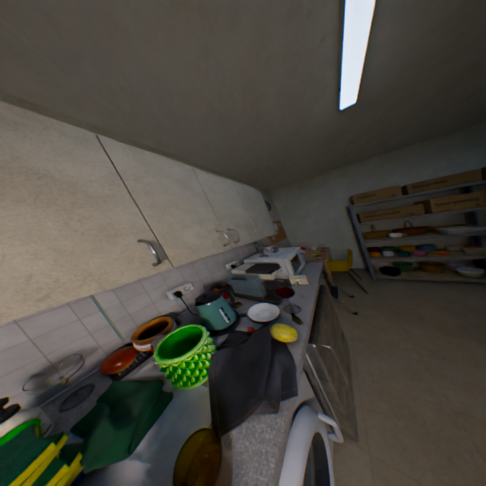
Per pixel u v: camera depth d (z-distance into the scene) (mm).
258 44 497
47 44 417
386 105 901
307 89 700
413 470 513
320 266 1177
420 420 627
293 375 366
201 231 630
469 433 572
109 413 333
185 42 462
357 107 877
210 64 532
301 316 601
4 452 234
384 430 616
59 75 492
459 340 943
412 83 767
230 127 868
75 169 359
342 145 1332
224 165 1340
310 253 2118
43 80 498
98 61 472
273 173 1757
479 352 853
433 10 484
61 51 436
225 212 809
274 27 461
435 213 1433
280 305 708
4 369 379
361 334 1113
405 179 1695
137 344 530
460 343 923
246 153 1194
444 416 627
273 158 1363
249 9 415
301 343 469
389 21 494
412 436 588
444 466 511
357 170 1876
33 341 421
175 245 515
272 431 280
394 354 923
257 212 1150
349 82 657
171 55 488
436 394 702
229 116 784
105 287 343
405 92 821
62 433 262
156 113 694
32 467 219
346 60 561
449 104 994
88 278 326
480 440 552
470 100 989
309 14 445
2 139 286
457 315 1141
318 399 595
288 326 500
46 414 351
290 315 619
